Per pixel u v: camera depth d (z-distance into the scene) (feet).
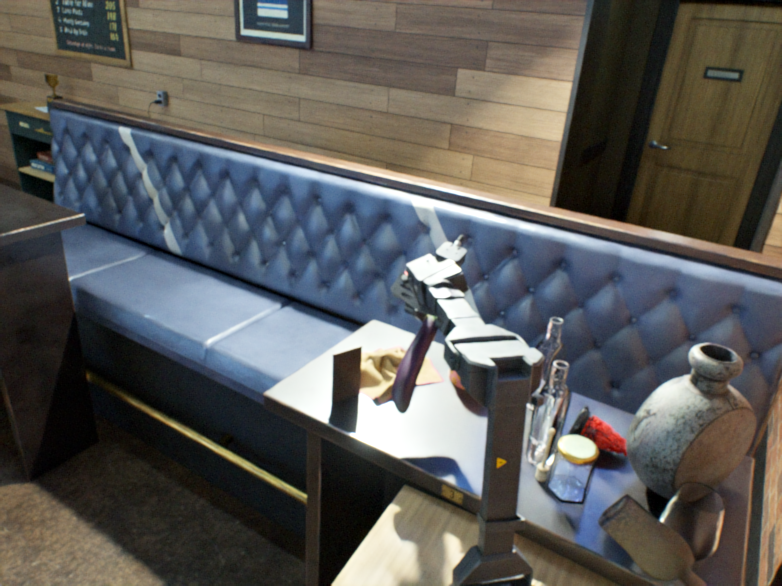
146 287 7.587
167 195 8.316
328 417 3.858
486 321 6.137
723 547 3.103
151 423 8.166
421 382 4.281
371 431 3.760
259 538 7.095
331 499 4.604
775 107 13.106
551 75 9.145
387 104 10.846
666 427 3.091
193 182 7.962
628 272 5.267
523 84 9.418
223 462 7.507
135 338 7.108
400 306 6.674
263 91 12.304
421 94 10.418
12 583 6.343
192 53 13.019
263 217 7.465
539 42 9.079
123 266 8.106
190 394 7.391
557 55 9.002
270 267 7.536
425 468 3.488
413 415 3.939
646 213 15.328
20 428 7.321
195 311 7.103
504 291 5.924
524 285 5.848
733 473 3.634
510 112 9.679
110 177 8.871
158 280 7.803
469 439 3.754
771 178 13.353
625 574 2.951
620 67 14.183
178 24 12.955
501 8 9.211
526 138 9.680
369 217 6.569
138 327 6.990
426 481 3.483
